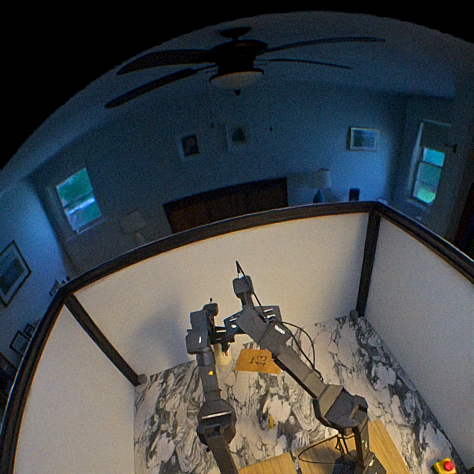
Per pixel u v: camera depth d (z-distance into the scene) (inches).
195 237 28.64
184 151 71.68
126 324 35.31
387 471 36.44
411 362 43.49
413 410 42.34
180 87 35.42
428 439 39.48
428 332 36.27
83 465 24.16
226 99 57.11
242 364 47.58
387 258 38.75
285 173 98.73
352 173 107.62
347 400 23.38
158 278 32.01
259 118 70.48
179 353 45.49
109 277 27.85
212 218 104.04
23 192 33.01
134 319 35.38
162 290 33.88
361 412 22.92
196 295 37.34
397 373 46.51
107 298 30.13
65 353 25.12
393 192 123.10
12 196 26.47
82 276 24.54
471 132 41.27
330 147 92.14
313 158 95.51
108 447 30.94
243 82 18.83
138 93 15.05
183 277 33.81
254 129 74.67
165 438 39.42
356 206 32.63
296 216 31.34
